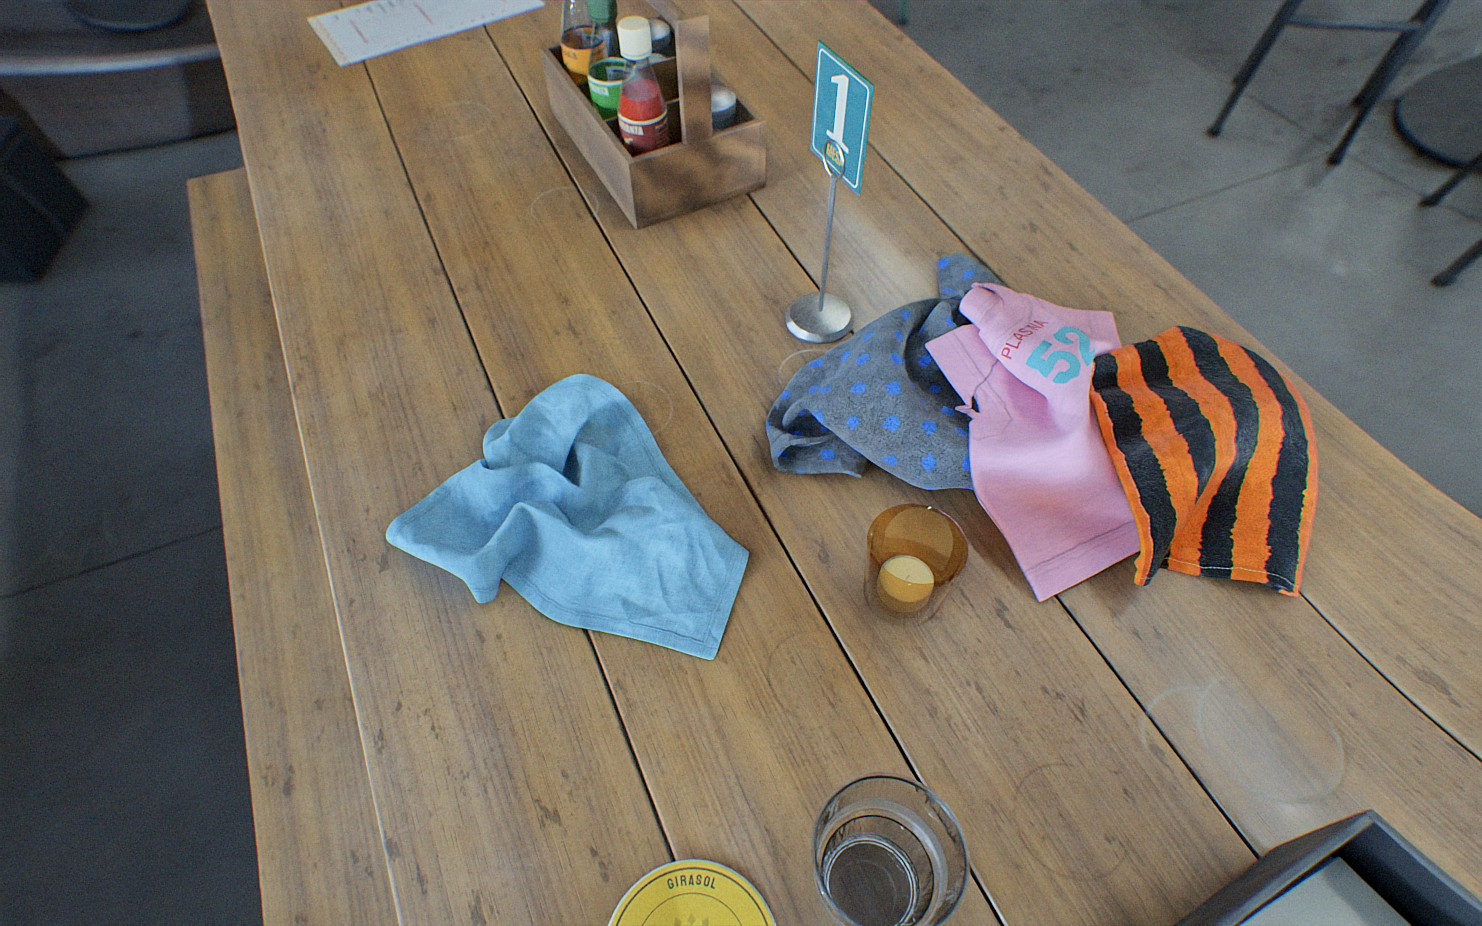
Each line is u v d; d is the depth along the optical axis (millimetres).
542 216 876
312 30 1108
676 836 520
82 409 1732
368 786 837
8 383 1774
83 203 2098
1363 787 533
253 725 875
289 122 984
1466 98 2207
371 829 814
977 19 2609
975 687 573
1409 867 435
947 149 934
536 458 667
